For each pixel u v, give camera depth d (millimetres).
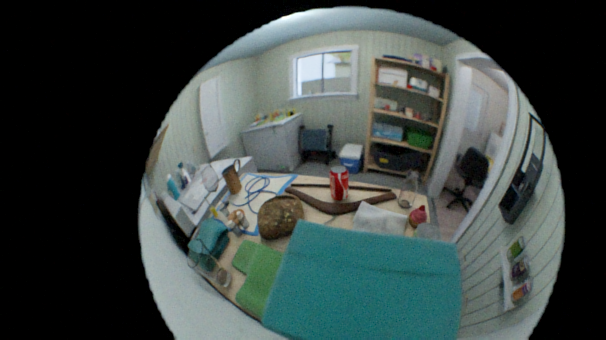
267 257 412
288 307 205
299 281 236
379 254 269
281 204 445
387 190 611
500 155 487
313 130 1953
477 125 1539
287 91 1676
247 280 353
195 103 480
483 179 1270
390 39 730
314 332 182
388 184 2091
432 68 804
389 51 949
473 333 439
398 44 787
